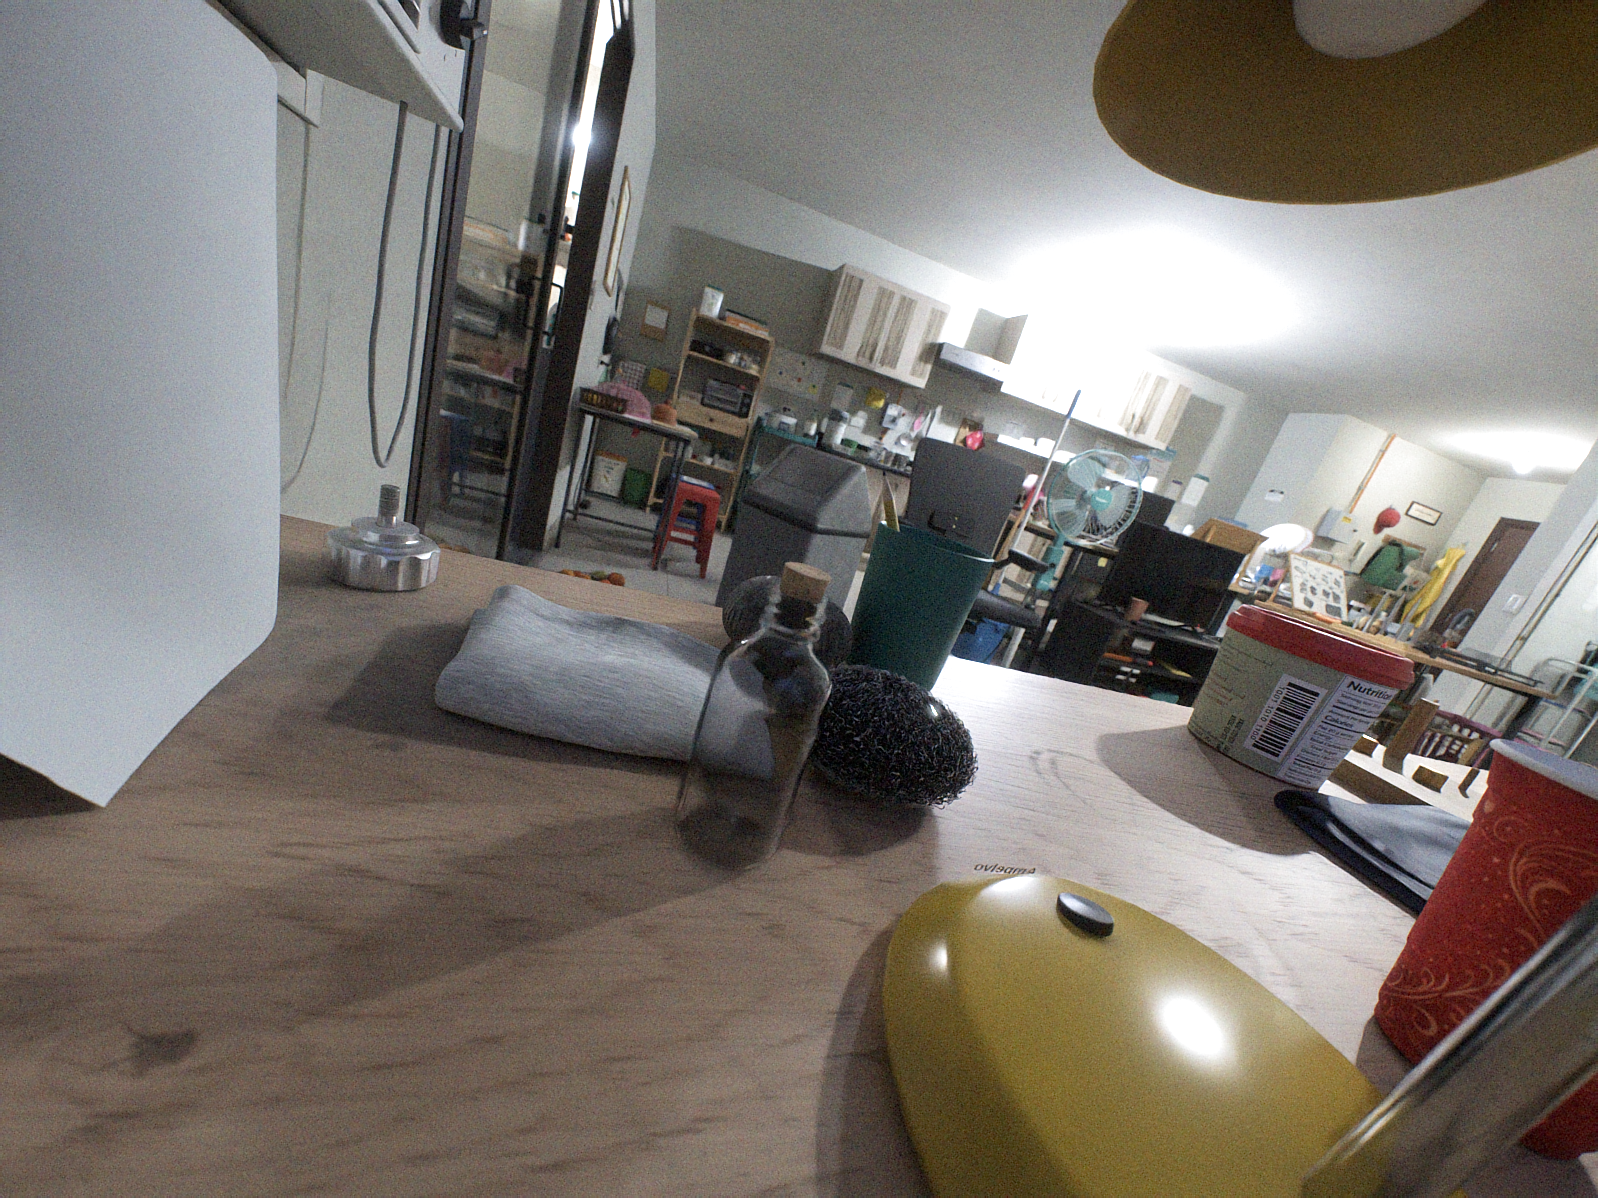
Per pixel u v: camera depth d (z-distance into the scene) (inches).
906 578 14.17
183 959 4.75
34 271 5.35
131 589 6.67
